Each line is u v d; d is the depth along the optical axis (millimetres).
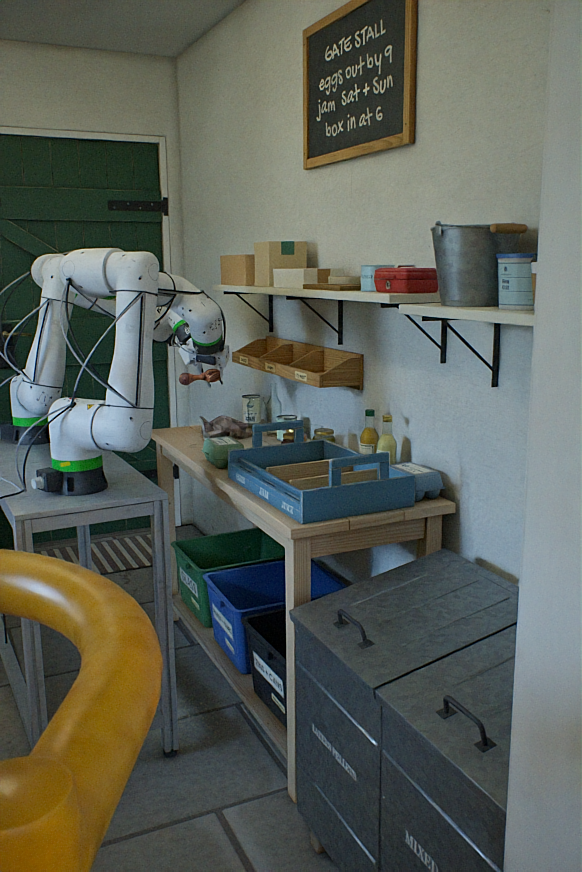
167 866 1895
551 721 1015
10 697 2645
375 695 1558
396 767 1500
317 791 1867
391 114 2209
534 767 1054
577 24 866
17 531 1983
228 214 3456
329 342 2708
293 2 2707
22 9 3148
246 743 2381
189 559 2898
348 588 1924
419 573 1933
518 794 1091
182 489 4342
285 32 2784
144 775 2235
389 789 1543
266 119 3000
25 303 3837
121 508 2101
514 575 1939
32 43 3618
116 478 2308
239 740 2397
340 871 1792
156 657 777
